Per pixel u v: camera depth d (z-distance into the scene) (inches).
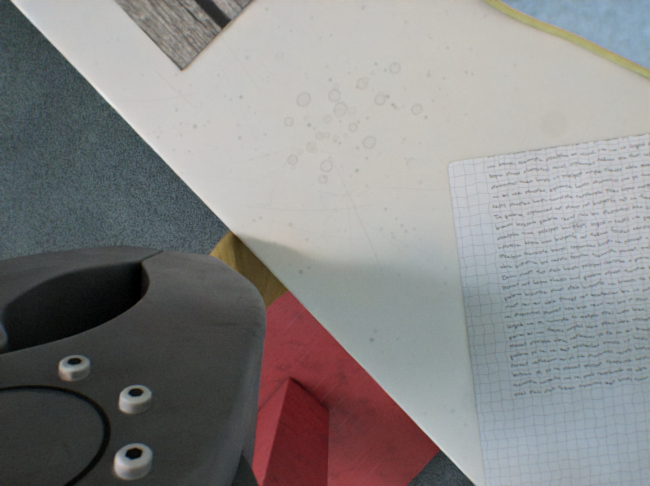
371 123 10.67
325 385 40.81
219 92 10.72
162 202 40.53
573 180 10.60
